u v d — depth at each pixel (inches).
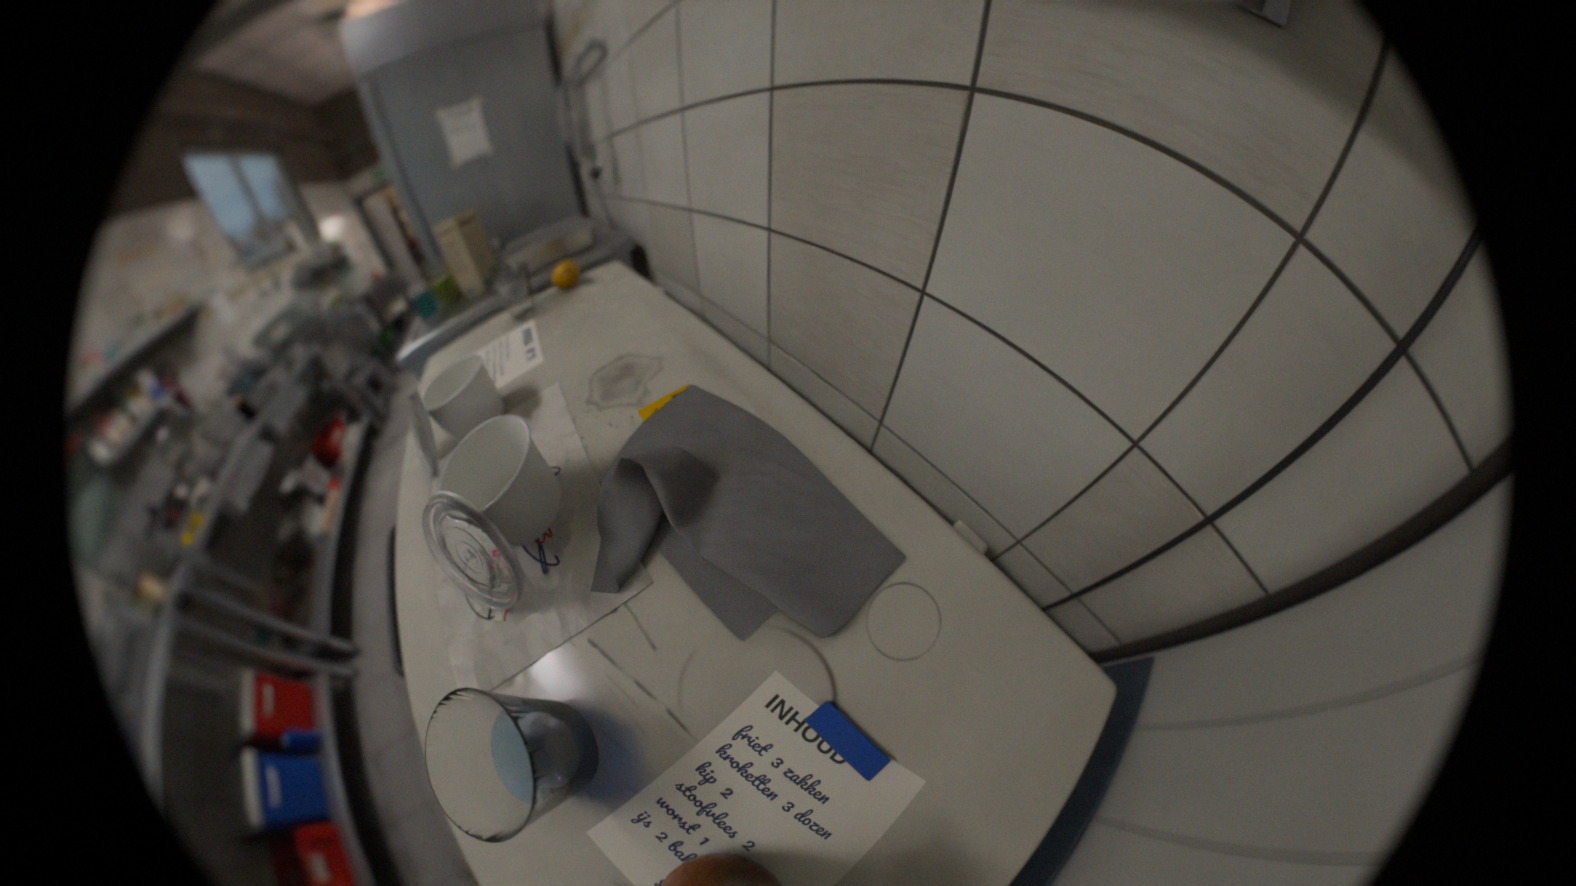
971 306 10.04
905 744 6.64
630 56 12.82
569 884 2.91
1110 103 2.84
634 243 32.32
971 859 3.93
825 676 8.05
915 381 14.15
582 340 17.87
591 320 19.43
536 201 33.53
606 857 3.84
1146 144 2.86
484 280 22.15
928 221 9.32
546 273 24.14
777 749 6.61
